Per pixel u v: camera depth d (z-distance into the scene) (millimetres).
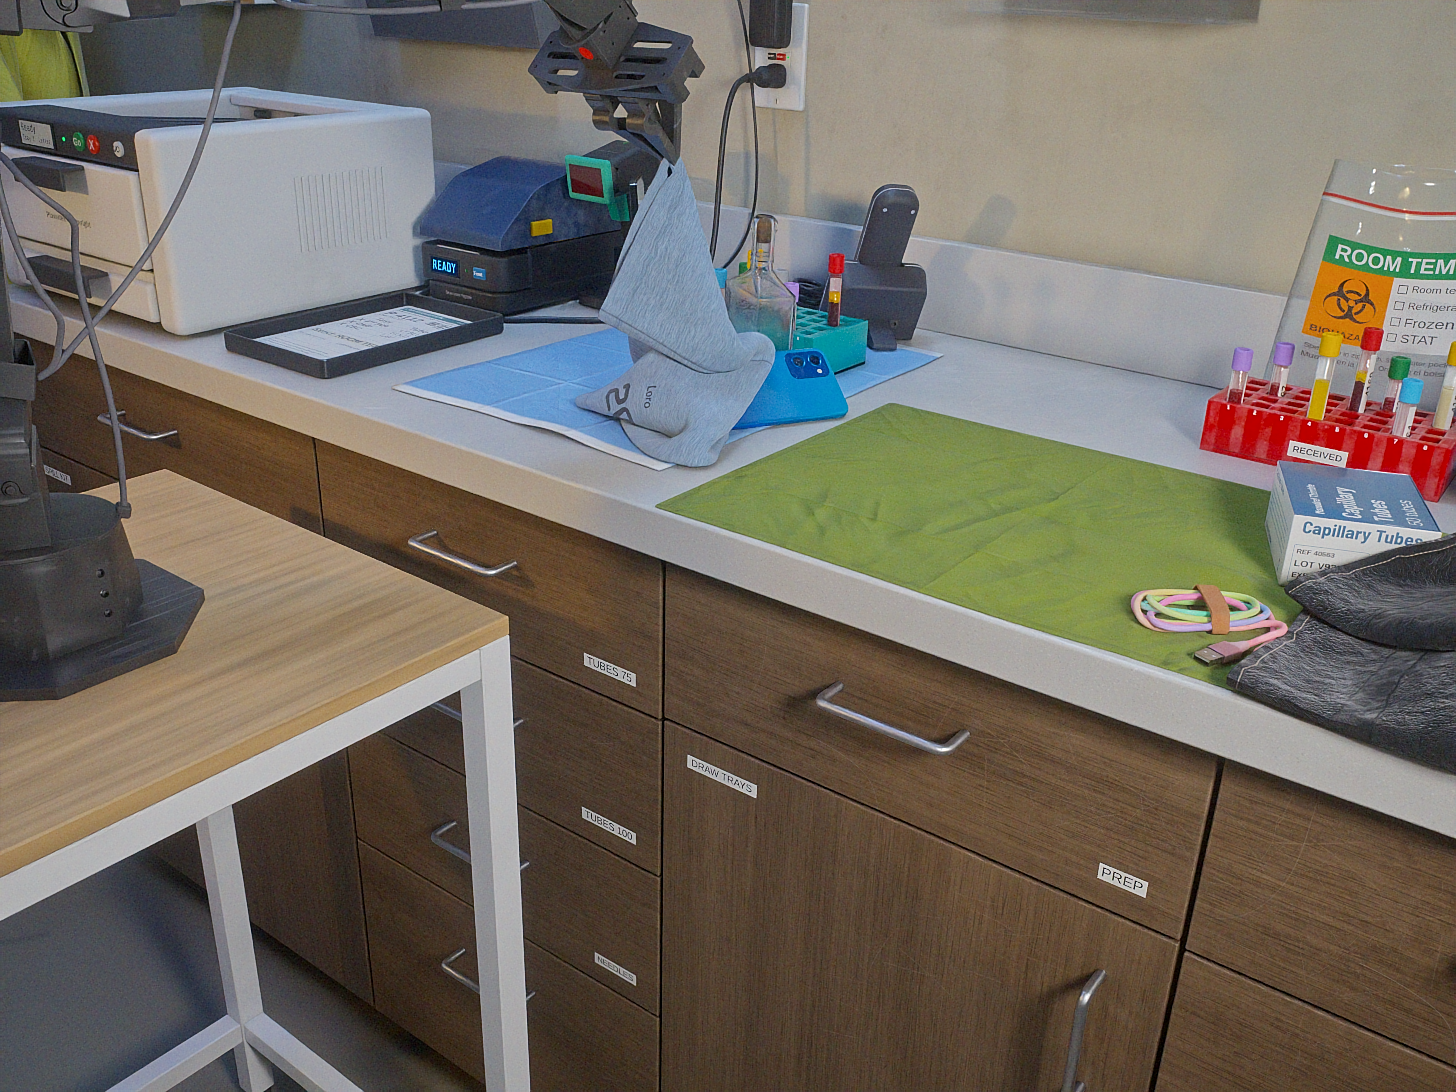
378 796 1393
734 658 1011
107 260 1408
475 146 1854
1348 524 856
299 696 875
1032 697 858
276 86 2079
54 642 890
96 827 759
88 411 1519
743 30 1500
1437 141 1144
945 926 965
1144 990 876
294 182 1411
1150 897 850
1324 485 915
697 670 1040
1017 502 1011
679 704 1065
